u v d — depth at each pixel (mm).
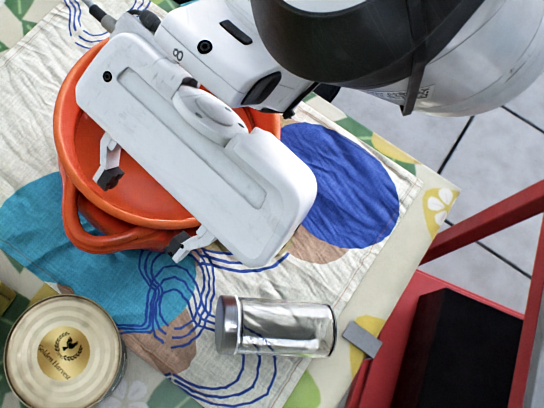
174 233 479
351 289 525
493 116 1486
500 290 1315
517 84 267
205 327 503
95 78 411
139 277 515
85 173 531
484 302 1077
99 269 515
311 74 218
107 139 427
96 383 366
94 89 414
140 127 402
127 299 507
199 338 500
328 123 587
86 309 382
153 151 400
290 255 532
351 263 534
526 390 562
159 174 402
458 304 968
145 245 478
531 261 1347
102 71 407
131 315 503
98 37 605
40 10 614
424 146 1439
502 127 1476
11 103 570
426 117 1470
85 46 600
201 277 519
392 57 193
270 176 352
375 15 186
